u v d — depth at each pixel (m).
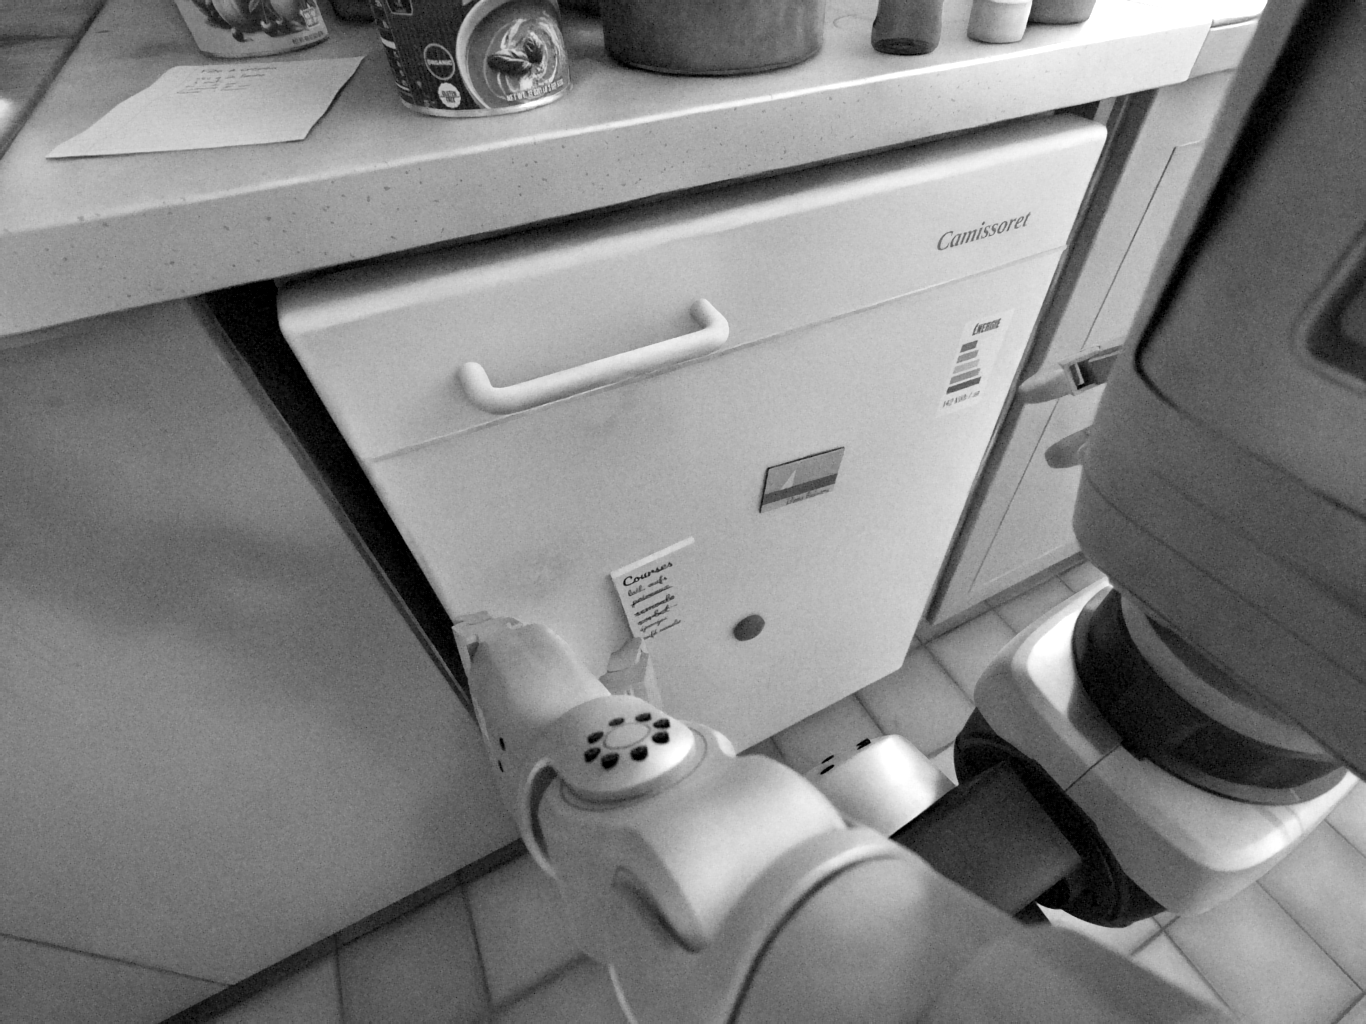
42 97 0.341
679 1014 0.111
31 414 0.288
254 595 0.404
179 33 0.440
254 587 0.401
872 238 0.425
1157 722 0.221
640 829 0.141
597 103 0.323
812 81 0.344
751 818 0.138
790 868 0.116
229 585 0.391
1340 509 0.109
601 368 0.347
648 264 0.361
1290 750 0.203
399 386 0.340
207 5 0.373
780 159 0.355
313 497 0.379
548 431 0.405
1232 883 0.216
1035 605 1.183
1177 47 0.437
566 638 0.559
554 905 0.867
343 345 0.314
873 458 0.598
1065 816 0.258
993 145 0.435
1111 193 0.540
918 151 0.430
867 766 0.292
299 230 0.273
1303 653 0.144
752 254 0.389
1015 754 0.272
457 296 0.324
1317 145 0.094
